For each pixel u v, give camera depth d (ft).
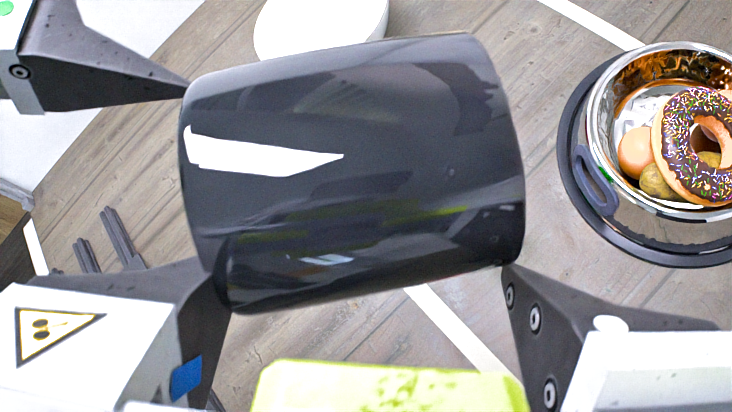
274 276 0.387
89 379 0.232
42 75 0.506
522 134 1.723
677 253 1.373
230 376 1.801
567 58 1.762
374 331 1.664
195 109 0.393
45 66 0.493
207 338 0.376
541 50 1.814
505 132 0.370
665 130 1.218
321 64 0.411
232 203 0.364
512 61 1.843
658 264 1.392
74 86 0.532
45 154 2.667
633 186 1.468
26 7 0.485
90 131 2.709
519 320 0.440
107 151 2.572
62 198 2.592
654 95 1.558
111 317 0.282
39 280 0.322
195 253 2.074
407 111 0.372
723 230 1.261
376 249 0.383
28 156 2.599
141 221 2.271
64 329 0.264
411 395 0.193
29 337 0.253
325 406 0.184
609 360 0.277
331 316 1.742
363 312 1.704
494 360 1.487
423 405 0.188
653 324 0.327
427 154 0.366
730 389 0.280
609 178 1.388
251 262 0.377
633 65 1.501
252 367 1.782
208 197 0.365
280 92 0.390
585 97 1.592
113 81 0.533
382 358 1.620
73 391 0.222
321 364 0.206
